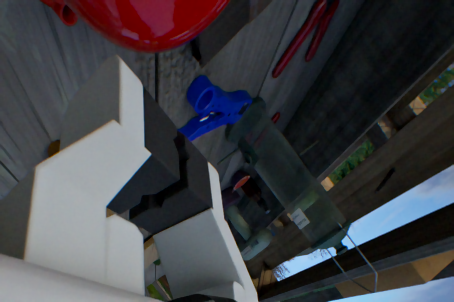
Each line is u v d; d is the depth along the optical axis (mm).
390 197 533
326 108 529
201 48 251
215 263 63
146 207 59
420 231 447
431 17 357
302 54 410
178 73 285
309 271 827
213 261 63
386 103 449
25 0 165
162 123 50
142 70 254
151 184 52
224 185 702
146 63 251
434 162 445
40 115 229
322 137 570
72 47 201
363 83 458
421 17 365
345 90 485
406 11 372
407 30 382
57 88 219
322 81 506
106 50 219
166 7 144
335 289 848
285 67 409
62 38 193
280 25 326
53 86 216
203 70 304
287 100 510
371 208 579
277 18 313
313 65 461
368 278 527
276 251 978
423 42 377
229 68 330
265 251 1040
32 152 253
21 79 198
